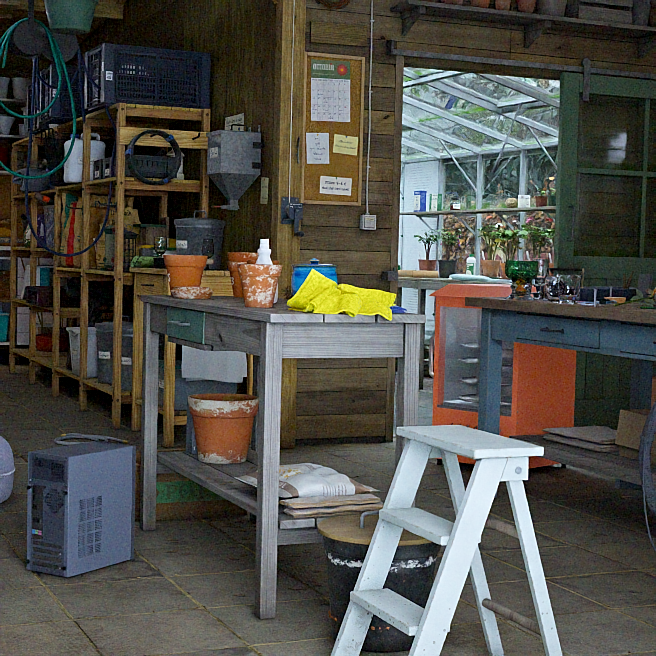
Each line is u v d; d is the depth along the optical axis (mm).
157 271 6394
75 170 7659
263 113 6494
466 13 6574
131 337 7063
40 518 3830
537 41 6927
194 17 7523
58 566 3800
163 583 3759
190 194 7590
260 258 4001
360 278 6604
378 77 6574
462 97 8247
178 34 7809
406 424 3545
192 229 6680
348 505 3512
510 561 4143
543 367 5819
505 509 4998
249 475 3790
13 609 3452
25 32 6707
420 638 2698
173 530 4473
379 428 6701
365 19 6525
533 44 6919
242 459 4331
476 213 9668
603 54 7096
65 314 8410
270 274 3673
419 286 9335
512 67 6876
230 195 6541
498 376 5201
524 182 9161
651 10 7057
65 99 7859
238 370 6364
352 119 6521
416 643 2700
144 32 8497
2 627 3288
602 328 4495
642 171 7186
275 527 3412
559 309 4627
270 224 6404
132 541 4026
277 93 6317
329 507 3522
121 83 7056
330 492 3595
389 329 3519
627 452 4795
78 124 7956
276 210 6328
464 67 6764
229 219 6961
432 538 2761
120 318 6907
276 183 6328
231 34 6934
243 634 3281
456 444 2781
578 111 6989
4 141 10856
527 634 3349
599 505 5130
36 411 7604
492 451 2725
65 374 8044
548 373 5850
